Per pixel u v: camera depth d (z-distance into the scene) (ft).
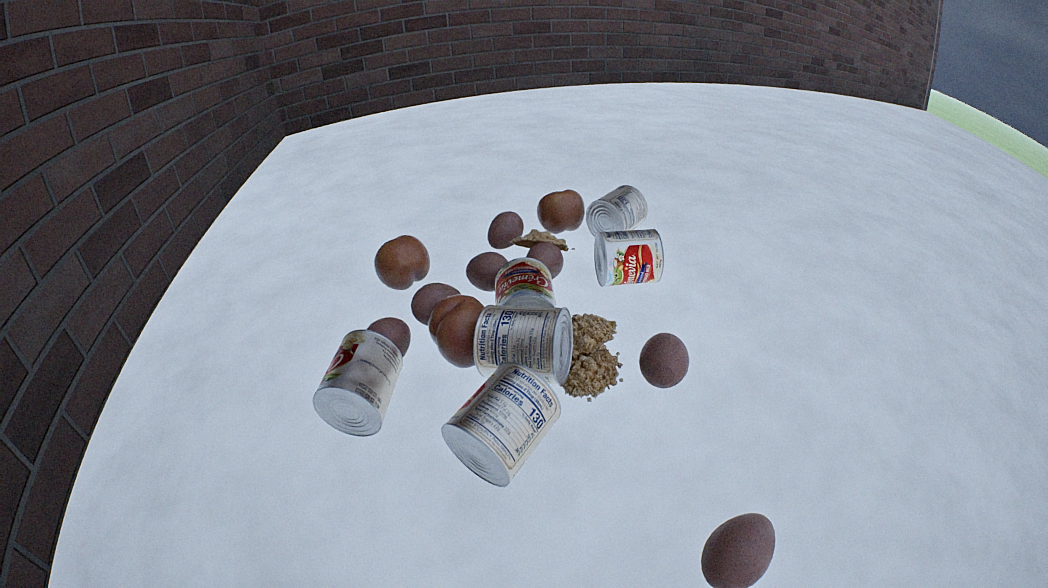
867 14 7.582
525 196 2.912
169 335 1.834
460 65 6.161
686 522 1.037
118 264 1.704
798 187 2.992
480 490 1.182
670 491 1.128
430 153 3.949
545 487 1.181
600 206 2.220
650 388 1.468
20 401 0.763
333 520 1.083
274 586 0.878
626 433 1.320
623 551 0.993
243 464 1.221
